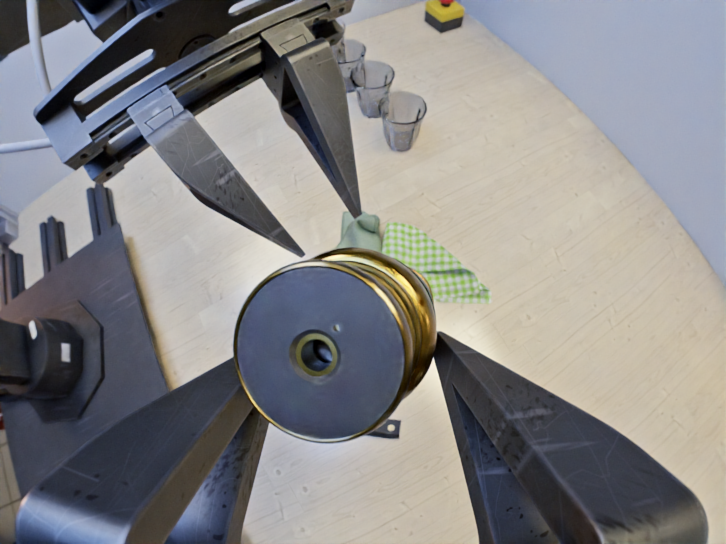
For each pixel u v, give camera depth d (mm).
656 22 367
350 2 136
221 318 523
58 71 470
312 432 60
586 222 525
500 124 597
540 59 616
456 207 549
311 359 65
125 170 639
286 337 60
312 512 427
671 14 341
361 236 500
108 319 488
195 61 118
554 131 586
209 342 512
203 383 71
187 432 54
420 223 545
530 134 586
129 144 134
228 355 504
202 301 534
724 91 334
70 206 628
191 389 68
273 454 456
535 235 525
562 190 546
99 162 130
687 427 408
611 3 410
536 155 571
